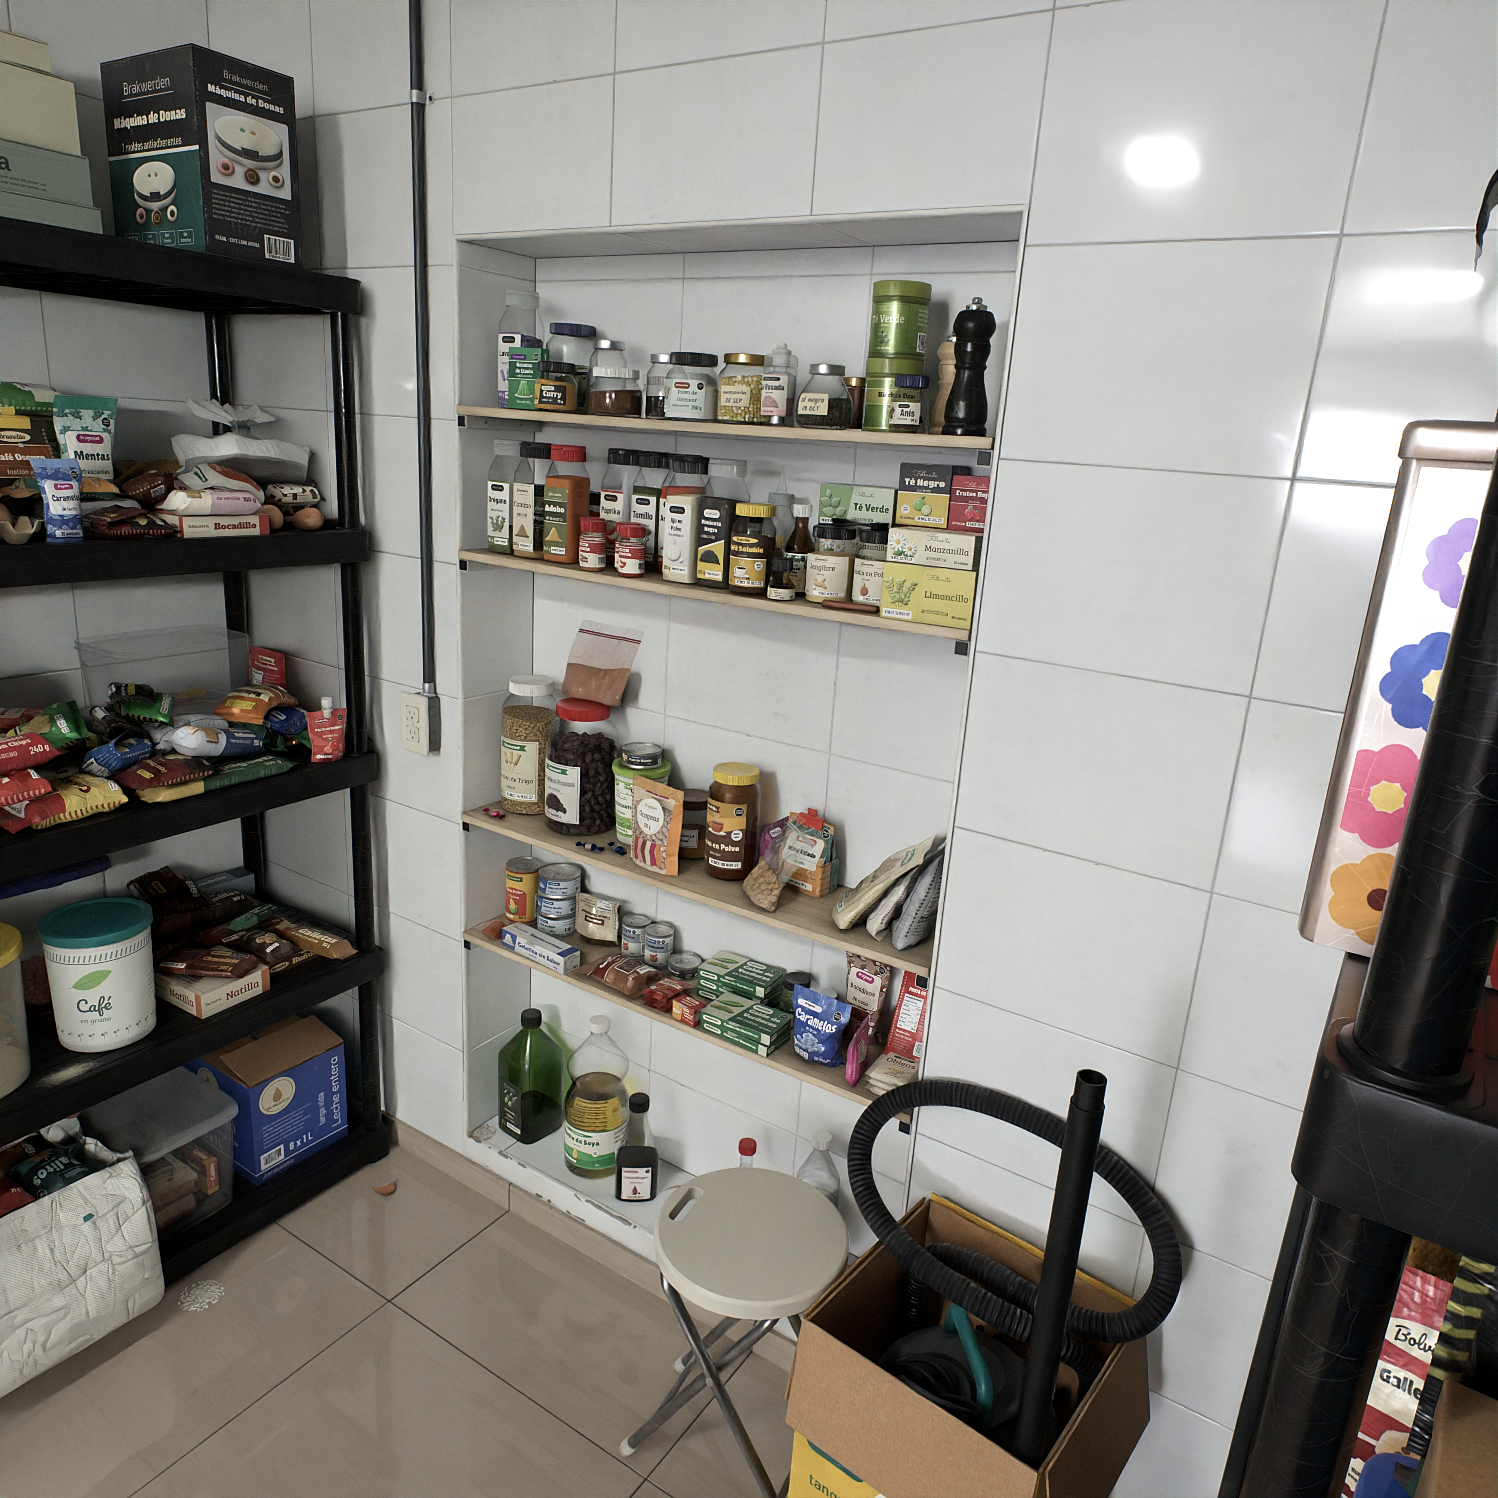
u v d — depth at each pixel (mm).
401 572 2062
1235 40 1166
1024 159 1307
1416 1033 408
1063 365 1330
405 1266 2099
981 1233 1592
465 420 1891
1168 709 1344
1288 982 1332
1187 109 1204
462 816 2100
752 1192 1725
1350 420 1179
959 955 1574
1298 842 1294
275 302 1960
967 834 1528
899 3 1350
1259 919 1336
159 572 1718
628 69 1578
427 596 2009
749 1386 1884
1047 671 1418
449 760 2096
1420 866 399
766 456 1798
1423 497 466
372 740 2200
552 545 1879
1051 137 1285
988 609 1445
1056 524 1374
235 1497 1636
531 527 1889
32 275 1726
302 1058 2224
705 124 1528
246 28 1994
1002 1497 1234
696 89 1525
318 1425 1760
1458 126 1079
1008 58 1294
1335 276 1160
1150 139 1229
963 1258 1515
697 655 1958
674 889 1840
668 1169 2242
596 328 1934
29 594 1988
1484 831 383
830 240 1604
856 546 1663
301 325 2076
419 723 2053
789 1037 1861
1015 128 1305
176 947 2059
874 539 1561
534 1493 1672
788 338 1733
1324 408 1190
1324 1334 450
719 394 1640
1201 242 1223
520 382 1859
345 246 1967
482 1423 1783
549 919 2168
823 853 1812
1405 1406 660
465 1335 1951
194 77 1662
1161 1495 1572
